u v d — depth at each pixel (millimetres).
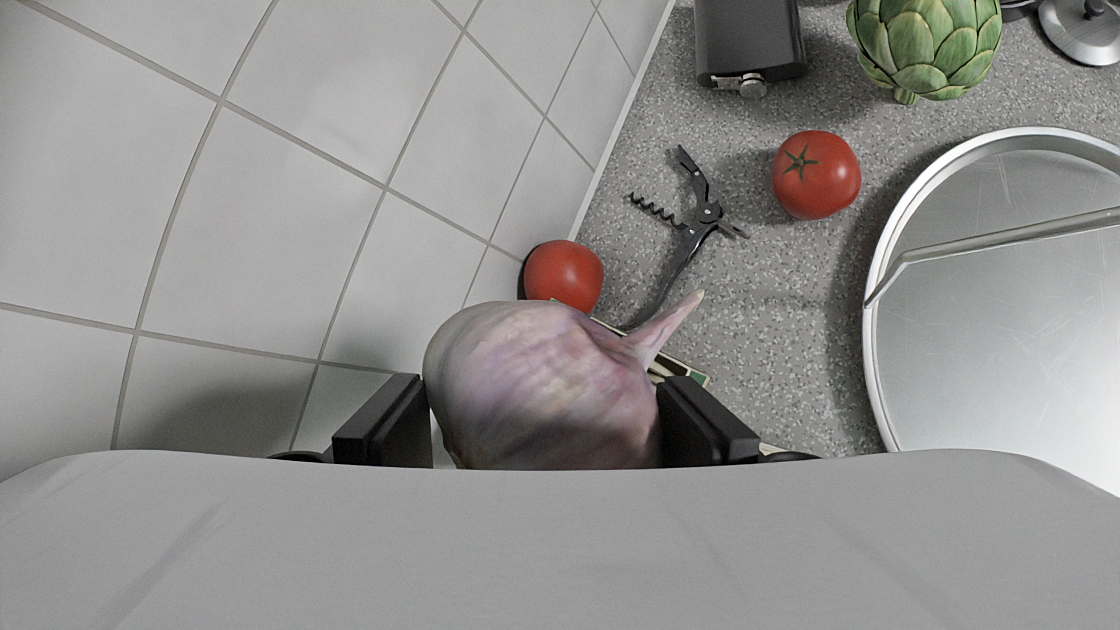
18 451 123
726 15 377
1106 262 232
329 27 187
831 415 313
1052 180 258
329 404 264
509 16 274
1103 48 234
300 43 179
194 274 177
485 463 87
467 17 249
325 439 269
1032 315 256
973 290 278
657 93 417
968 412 267
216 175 171
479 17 255
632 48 402
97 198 133
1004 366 261
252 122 176
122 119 131
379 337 282
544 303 96
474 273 336
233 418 212
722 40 374
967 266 283
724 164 379
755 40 361
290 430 245
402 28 219
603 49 367
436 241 296
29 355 123
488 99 288
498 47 277
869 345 293
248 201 188
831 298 327
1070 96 257
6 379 116
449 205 294
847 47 348
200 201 169
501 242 350
